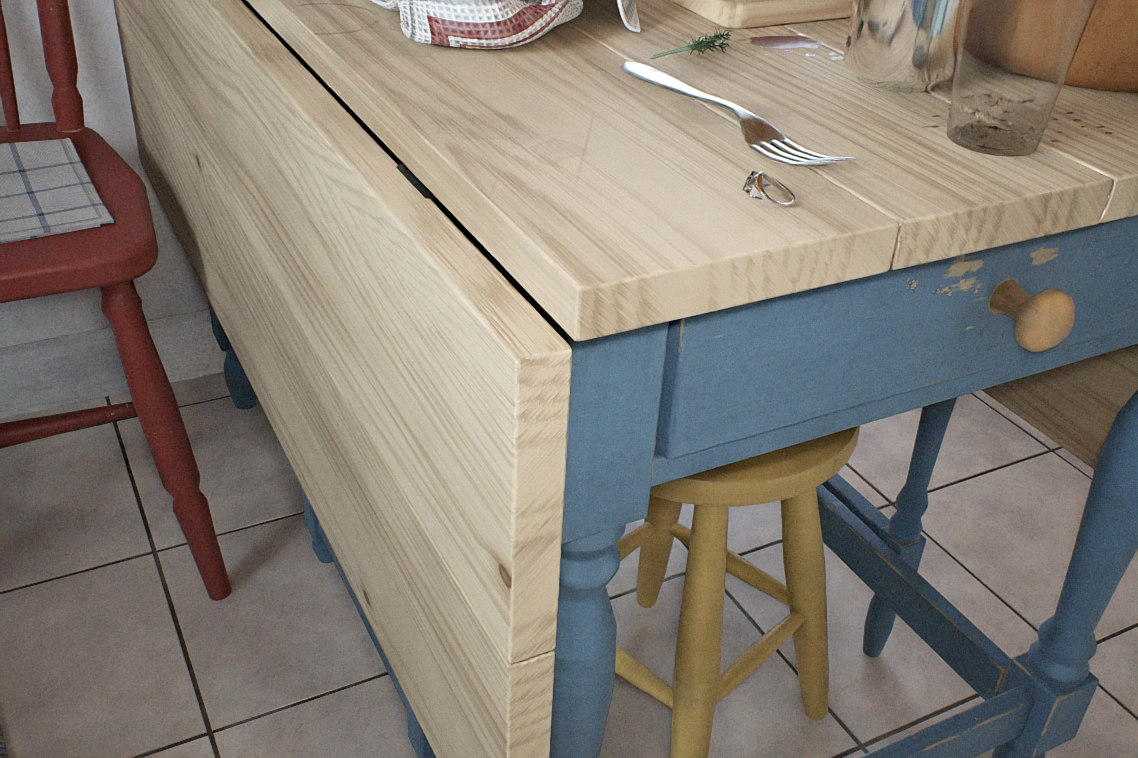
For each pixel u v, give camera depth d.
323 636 1.280
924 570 1.422
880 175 0.559
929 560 1.438
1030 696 1.029
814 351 0.605
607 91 0.644
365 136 0.642
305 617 1.304
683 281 0.470
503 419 0.478
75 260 1.056
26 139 1.289
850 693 1.247
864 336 0.618
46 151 1.239
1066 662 0.999
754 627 1.324
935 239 0.530
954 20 0.641
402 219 0.553
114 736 1.152
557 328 0.536
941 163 0.576
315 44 0.709
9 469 1.503
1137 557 1.463
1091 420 1.006
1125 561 0.936
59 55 1.279
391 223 0.559
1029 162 0.583
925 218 0.520
